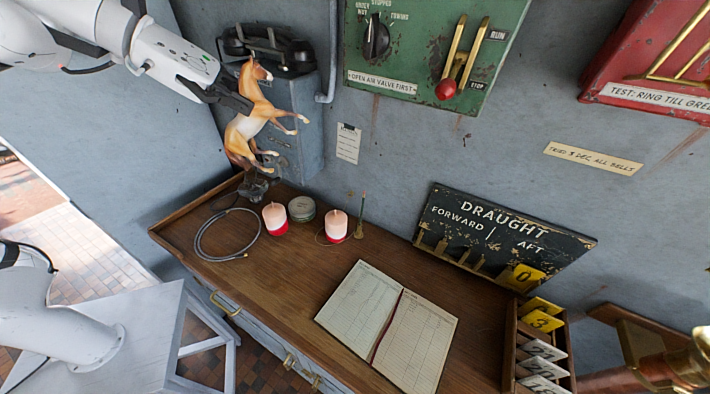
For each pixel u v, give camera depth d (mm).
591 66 314
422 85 360
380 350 512
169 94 717
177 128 774
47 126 535
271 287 612
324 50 519
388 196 684
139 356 636
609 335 581
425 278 654
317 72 544
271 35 466
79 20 296
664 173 358
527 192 478
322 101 561
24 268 491
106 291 1467
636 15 253
